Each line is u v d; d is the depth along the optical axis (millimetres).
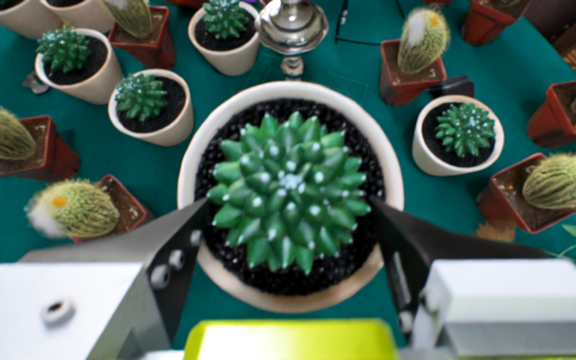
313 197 115
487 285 71
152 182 495
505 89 543
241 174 125
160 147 517
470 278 73
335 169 125
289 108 172
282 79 561
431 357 71
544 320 74
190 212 118
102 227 367
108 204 368
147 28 495
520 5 512
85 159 512
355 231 164
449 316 72
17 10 532
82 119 540
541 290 70
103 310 64
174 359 70
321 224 119
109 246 87
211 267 155
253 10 514
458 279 73
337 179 123
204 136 156
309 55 579
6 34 614
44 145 437
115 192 410
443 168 418
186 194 155
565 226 456
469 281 72
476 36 557
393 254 108
